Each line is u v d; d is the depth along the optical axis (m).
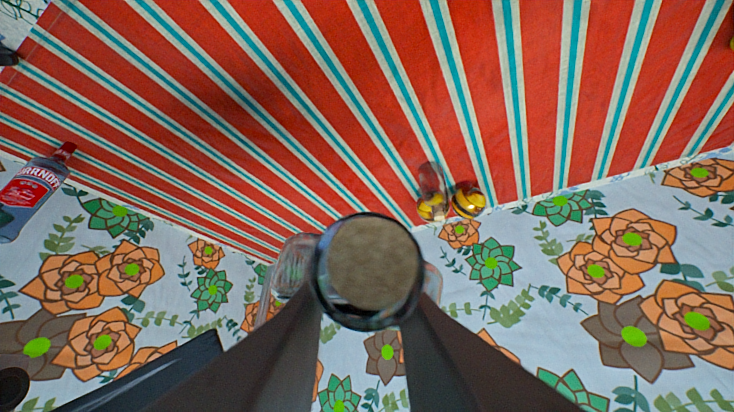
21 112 0.349
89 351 0.440
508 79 0.320
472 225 0.583
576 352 0.402
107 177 0.460
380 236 0.054
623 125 0.381
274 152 0.416
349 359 0.566
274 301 0.755
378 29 0.272
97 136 0.384
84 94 0.329
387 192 0.508
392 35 0.277
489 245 0.544
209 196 0.511
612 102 0.349
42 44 0.280
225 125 0.371
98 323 0.459
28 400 0.375
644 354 0.368
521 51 0.293
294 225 0.610
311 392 0.070
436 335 0.053
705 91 0.337
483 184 0.491
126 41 0.279
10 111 0.347
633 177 0.481
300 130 0.380
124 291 0.502
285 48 0.287
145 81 0.316
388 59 0.298
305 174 0.461
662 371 0.353
